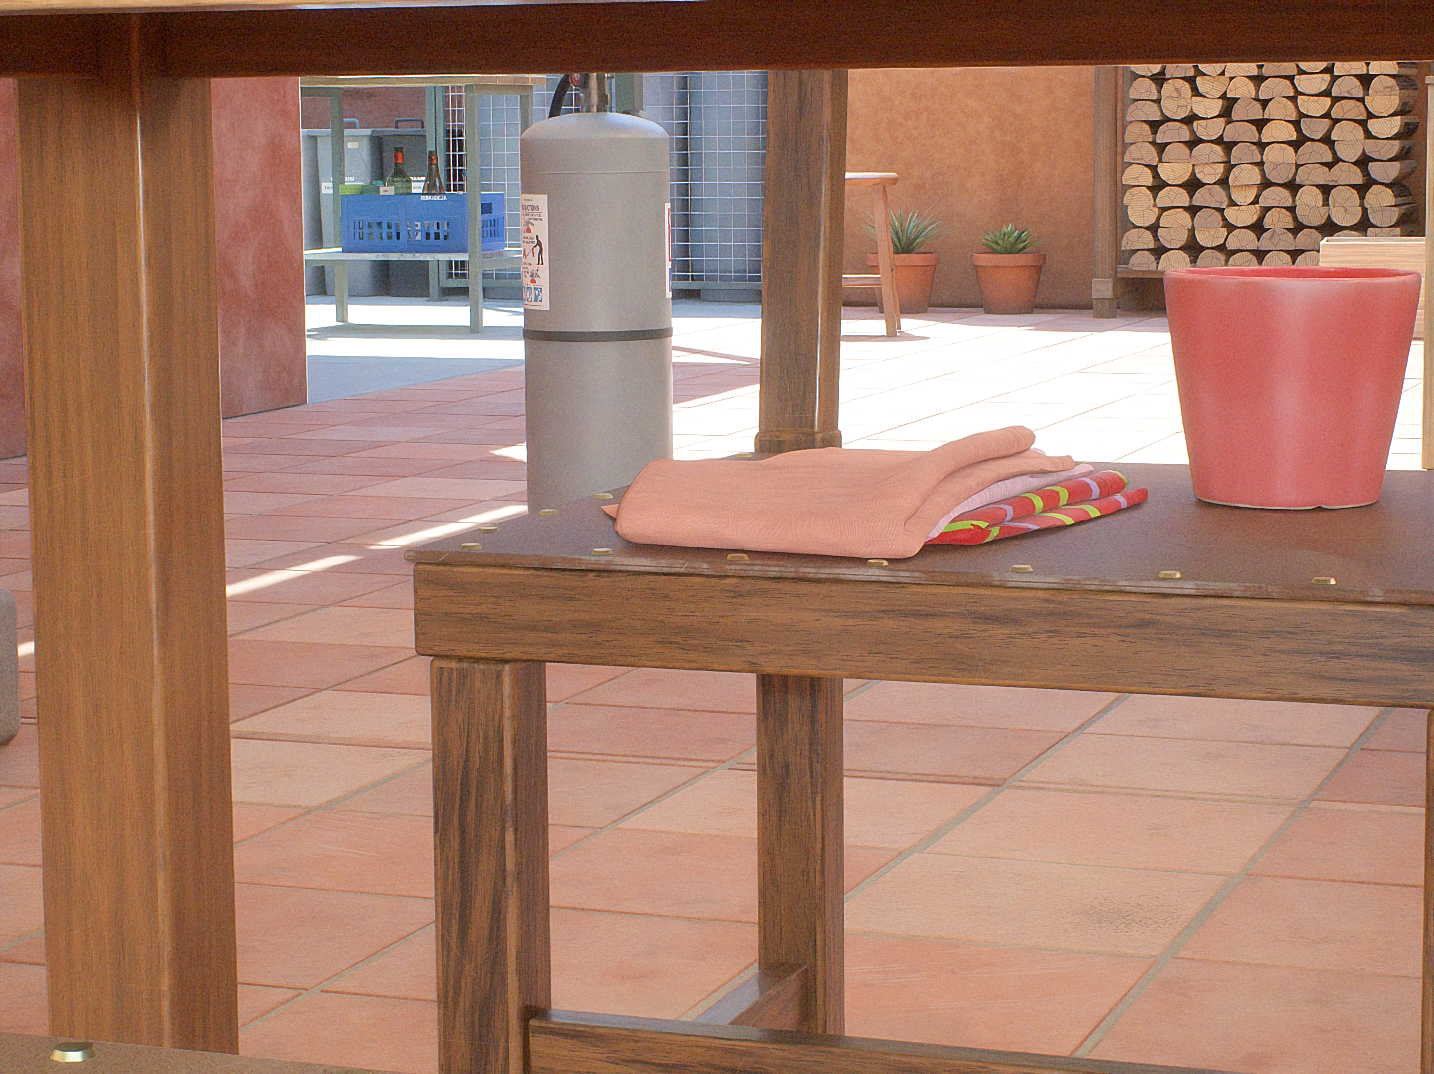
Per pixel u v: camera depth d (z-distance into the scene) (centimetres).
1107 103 978.0
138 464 131.1
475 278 942.6
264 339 698.4
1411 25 113.6
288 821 291.3
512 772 125.3
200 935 135.9
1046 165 1032.7
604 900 259.9
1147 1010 226.7
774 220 159.7
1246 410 133.4
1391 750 318.5
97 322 130.9
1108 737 325.6
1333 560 119.4
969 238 1044.3
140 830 133.1
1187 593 114.5
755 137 1080.1
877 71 1048.0
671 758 317.9
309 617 409.3
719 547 123.3
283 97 702.6
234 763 316.7
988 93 1036.3
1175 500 138.2
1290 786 301.6
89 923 134.5
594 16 124.0
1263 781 303.9
